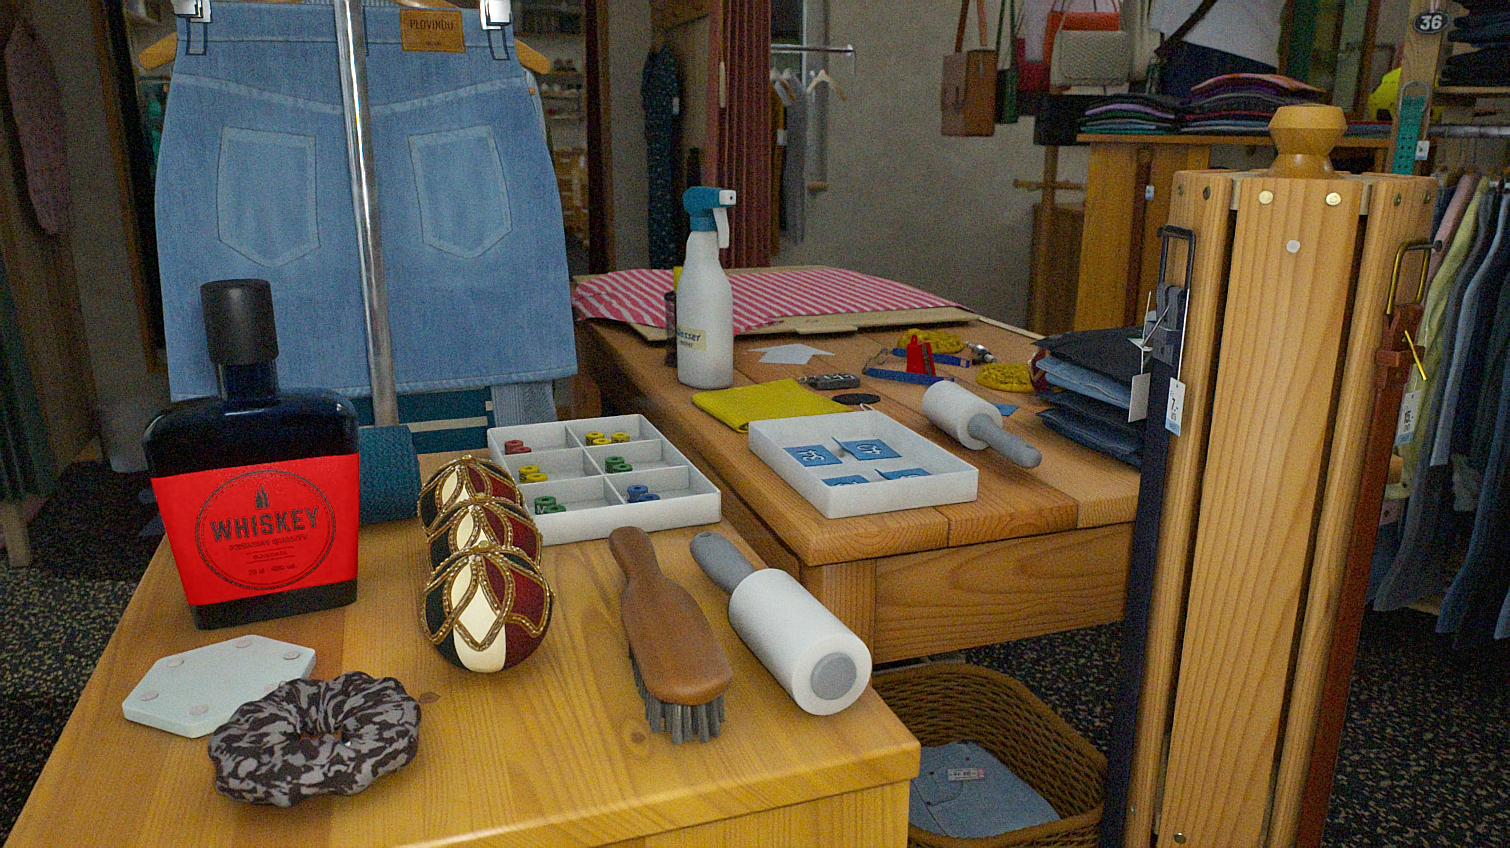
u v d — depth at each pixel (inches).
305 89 45.11
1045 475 40.65
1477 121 226.85
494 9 43.32
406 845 19.81
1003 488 39.20
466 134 47.77
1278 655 29.95
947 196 189.94
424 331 49.38
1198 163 114.52
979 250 194.97
